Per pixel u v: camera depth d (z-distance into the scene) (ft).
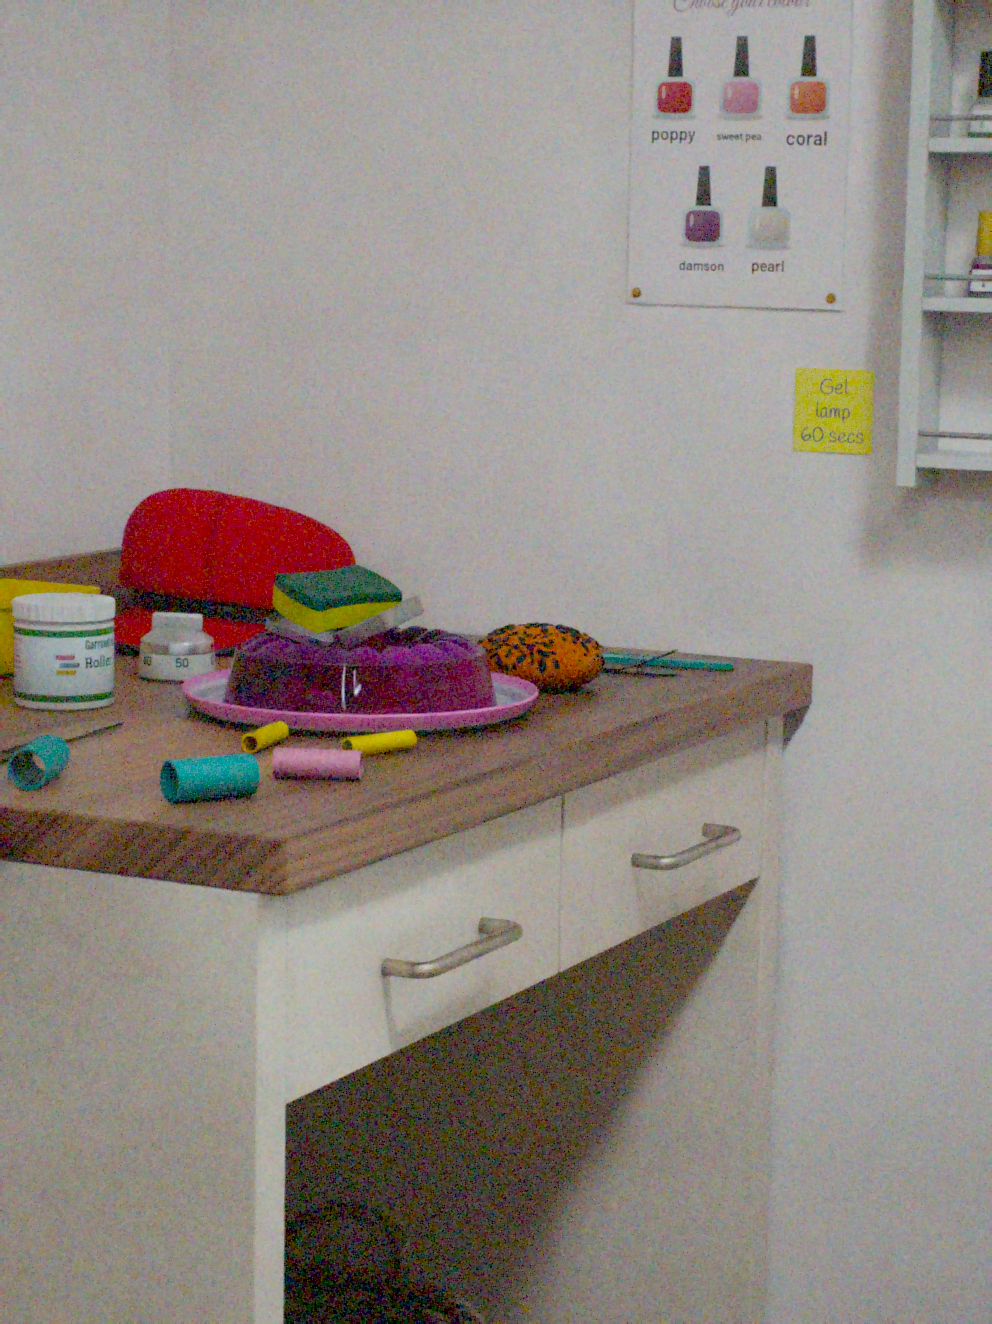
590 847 8.074
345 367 9.851
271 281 9.935
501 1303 9.781
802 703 9.189
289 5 9.786
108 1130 6.792
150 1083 6.726
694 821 8.699
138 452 10.028
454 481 9.725
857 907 9.287
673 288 9.305
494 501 9.670
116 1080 6.766
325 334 9.869
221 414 10.078
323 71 9.759
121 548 9.360
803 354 9.154
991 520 8.956
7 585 9.147
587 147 9.385
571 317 9.477
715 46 9.153
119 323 9.869
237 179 9.946
